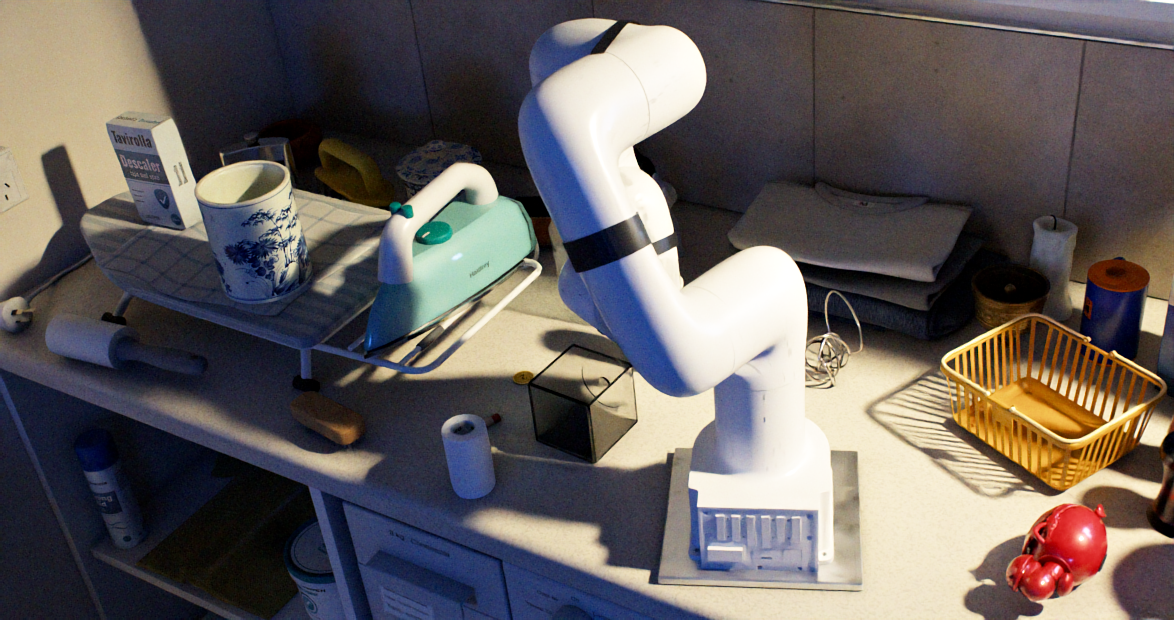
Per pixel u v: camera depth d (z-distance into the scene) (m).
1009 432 1.229
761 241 1.472
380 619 1.529
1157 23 1.314
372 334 1.371
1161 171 1.382
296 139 1.900
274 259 1.452
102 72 1.741
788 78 1.561
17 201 1.645
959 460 1.272
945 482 1.248
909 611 1.118
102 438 1.788
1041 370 1.336
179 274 1.548
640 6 1.618
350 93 1.977
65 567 1.877
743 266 1.055
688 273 1.599
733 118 1.633
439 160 1.716
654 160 1.736
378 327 1.372
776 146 1.622
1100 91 1.371
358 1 1.866
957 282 1.487
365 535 1.437
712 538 1.148
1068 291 1.492
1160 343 1.396
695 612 1.148
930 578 1.148
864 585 1.148
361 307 1.472
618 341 1.025
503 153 1.875
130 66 1.778
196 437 1.454
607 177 0.968
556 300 1.576
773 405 1.105
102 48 1.732
